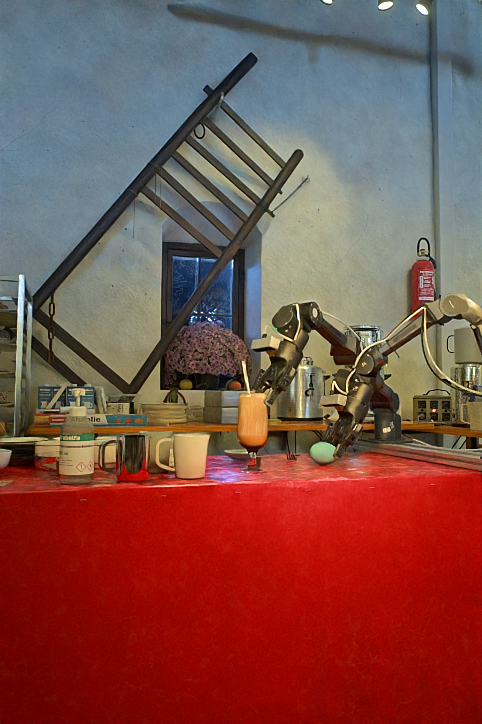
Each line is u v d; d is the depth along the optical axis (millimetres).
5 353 3355
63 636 1066
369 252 4128
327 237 4033
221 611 1149
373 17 4273
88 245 3332
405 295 4195
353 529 1236
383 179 4205
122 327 3570
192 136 3781
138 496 1119
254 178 3894
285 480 1207
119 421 2755
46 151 3497
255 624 1154
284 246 3928
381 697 1219
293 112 4014
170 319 3963
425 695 1250
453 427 3390
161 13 3768
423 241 4266
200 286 3615
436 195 4290
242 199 3857
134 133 3670
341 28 4176
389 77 4279
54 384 3429
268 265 3893
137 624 1104
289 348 1373
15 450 1394
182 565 1134
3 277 2532
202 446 1221
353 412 1488
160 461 1301
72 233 3509
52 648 1058
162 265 3965
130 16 3701
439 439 4185
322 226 4025
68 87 3560
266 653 1149
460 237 4368
